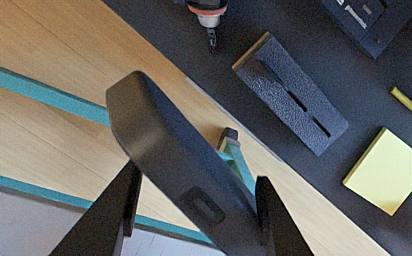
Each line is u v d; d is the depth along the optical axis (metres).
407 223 0.630
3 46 1.020
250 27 0.462
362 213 0.599
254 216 0.163
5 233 0.576
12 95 1.062
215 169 0.157
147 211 1.268
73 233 0.130
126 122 0.138
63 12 1.026
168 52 0.449
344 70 0.510
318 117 0.499
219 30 0.454
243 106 0.492
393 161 0.570
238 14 0.454
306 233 1.460
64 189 1.179
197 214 0.148
